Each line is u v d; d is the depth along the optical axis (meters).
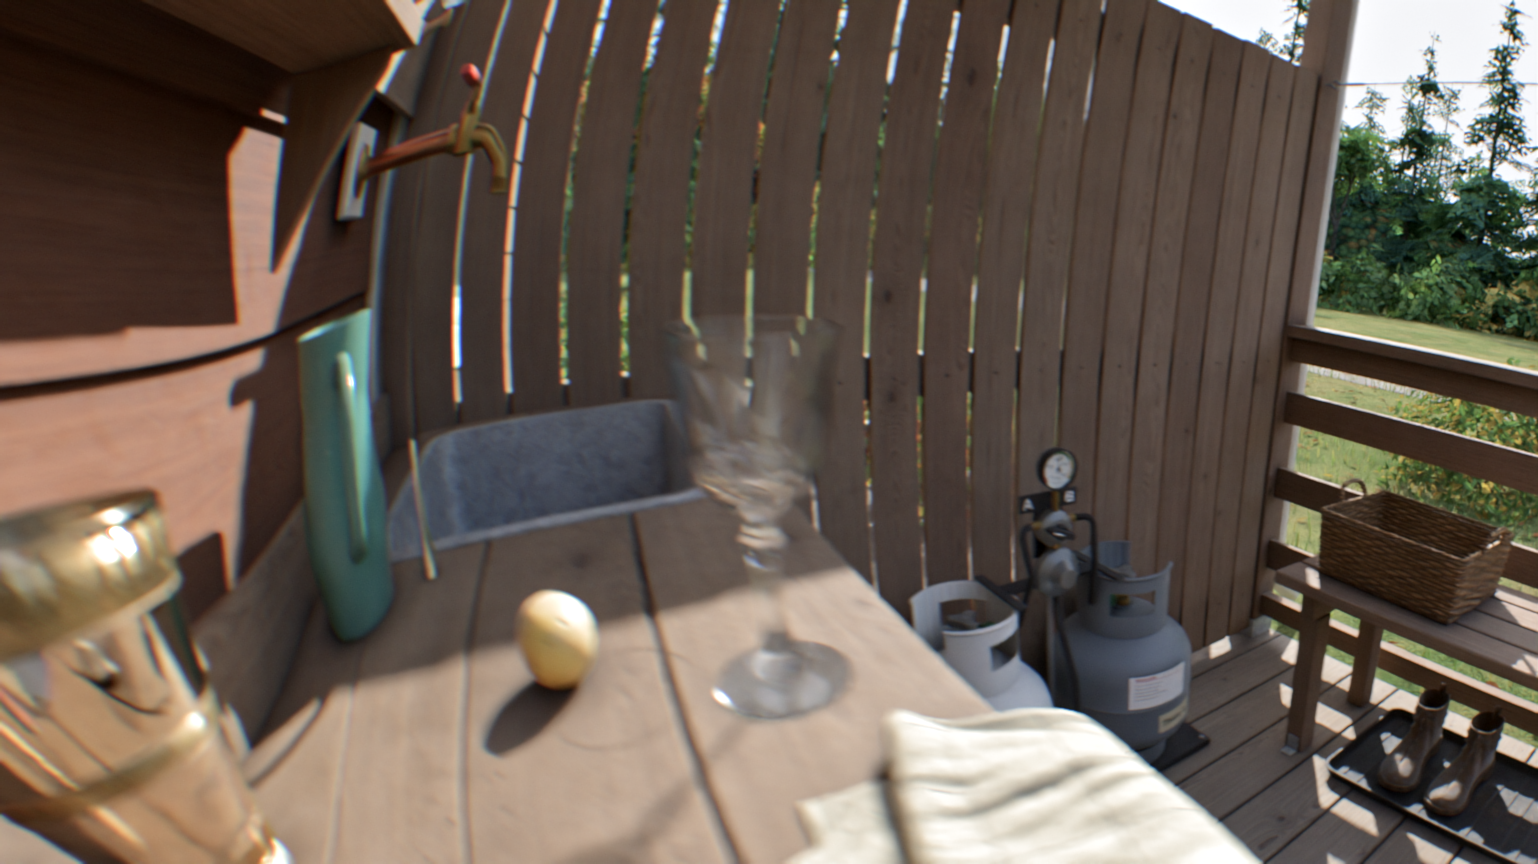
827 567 0.394
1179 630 1.499
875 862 0.195
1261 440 1.977
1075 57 1.176
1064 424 1.408
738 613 0.318
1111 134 1.302
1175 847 0.222
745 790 0.207
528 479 0.496
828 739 0.252
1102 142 1.291
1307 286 1.954
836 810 0.214
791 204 0.842
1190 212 1.539
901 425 1.103
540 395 0.566
